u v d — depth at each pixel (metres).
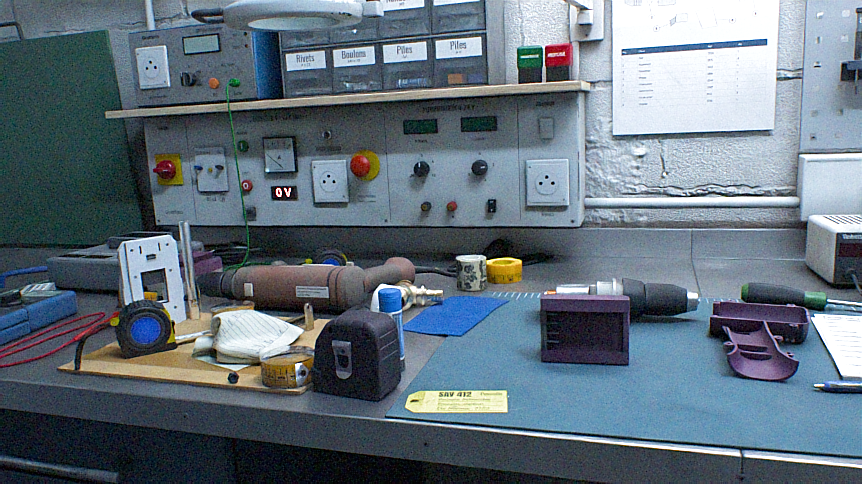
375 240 1.412
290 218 1.347
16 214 1.653
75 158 1.547
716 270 1.125
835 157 1.082
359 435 0.650
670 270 1.142
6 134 1.594
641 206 1.206
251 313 0.825
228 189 1.377
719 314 0.839
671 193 1.225
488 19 1.121
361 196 1.288
